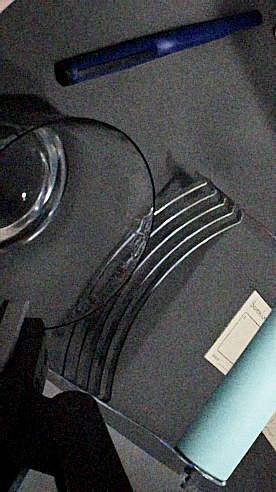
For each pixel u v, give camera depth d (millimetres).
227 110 419
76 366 362
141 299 413
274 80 441
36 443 148
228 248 460
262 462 583
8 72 308
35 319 188
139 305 411
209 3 382
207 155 419
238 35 406
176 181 407
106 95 352
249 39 414
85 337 373
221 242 453
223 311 477
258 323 509
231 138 429
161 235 412
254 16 398
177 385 466
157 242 403
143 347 430
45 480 1614
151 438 463
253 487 587
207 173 424
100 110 352
